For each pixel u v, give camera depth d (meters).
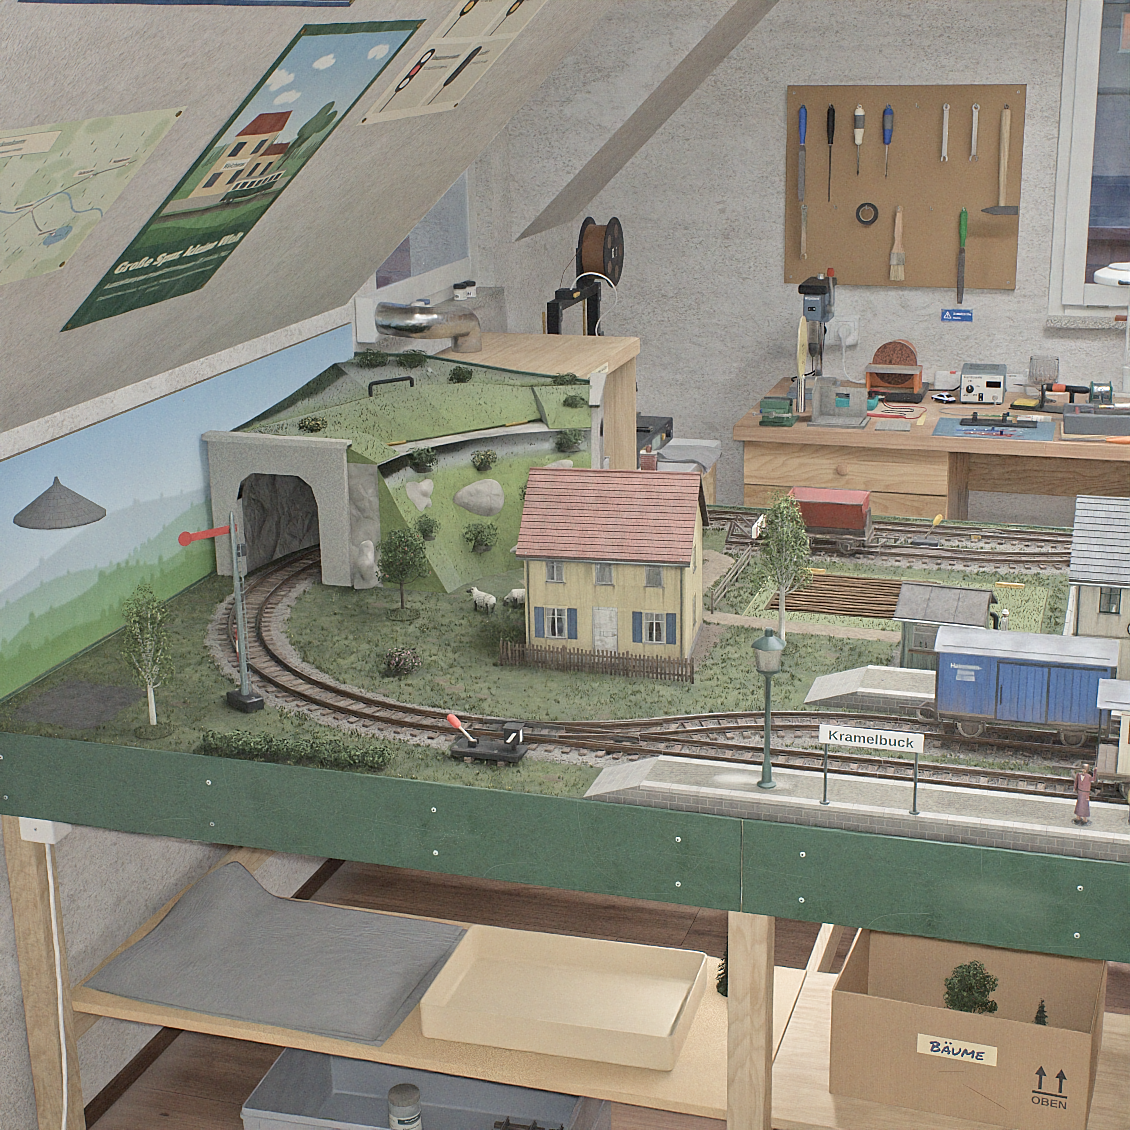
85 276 2.498
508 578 3.356
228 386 3.428
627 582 2.862
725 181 5.266
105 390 3.039
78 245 2.374
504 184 4.849
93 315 2.656
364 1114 3.186
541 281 5.203
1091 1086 2.544
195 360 3.338
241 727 2.678
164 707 2.761
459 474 3.407
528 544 2.876
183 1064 3.352
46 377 2.733
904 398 4.975
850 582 3.283
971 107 4.986
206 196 2.599
